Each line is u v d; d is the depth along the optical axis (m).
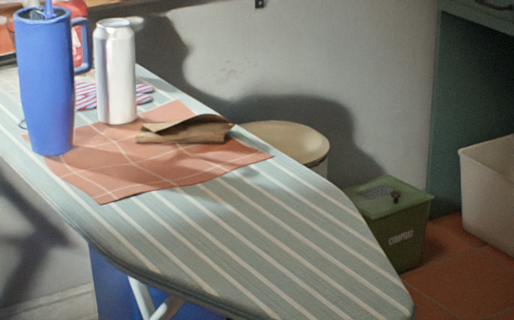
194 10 2.739
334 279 1.342
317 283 1.333
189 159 1.683
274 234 1.453
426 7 3.146
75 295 2.833
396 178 3.174
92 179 1.615
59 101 1.647
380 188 3.109
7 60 2.136
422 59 3.208
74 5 2.011
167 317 1.689
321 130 3.098
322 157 2.688
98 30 1.757
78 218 1.503
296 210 1.519
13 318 2.756
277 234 1.453
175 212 1.515
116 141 1.749
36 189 1.632
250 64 2.888
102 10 2.604
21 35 1.607
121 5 2.610
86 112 1.871
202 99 2.846
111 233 1.457
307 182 1.604
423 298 2.985
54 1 2.017
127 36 1.755
